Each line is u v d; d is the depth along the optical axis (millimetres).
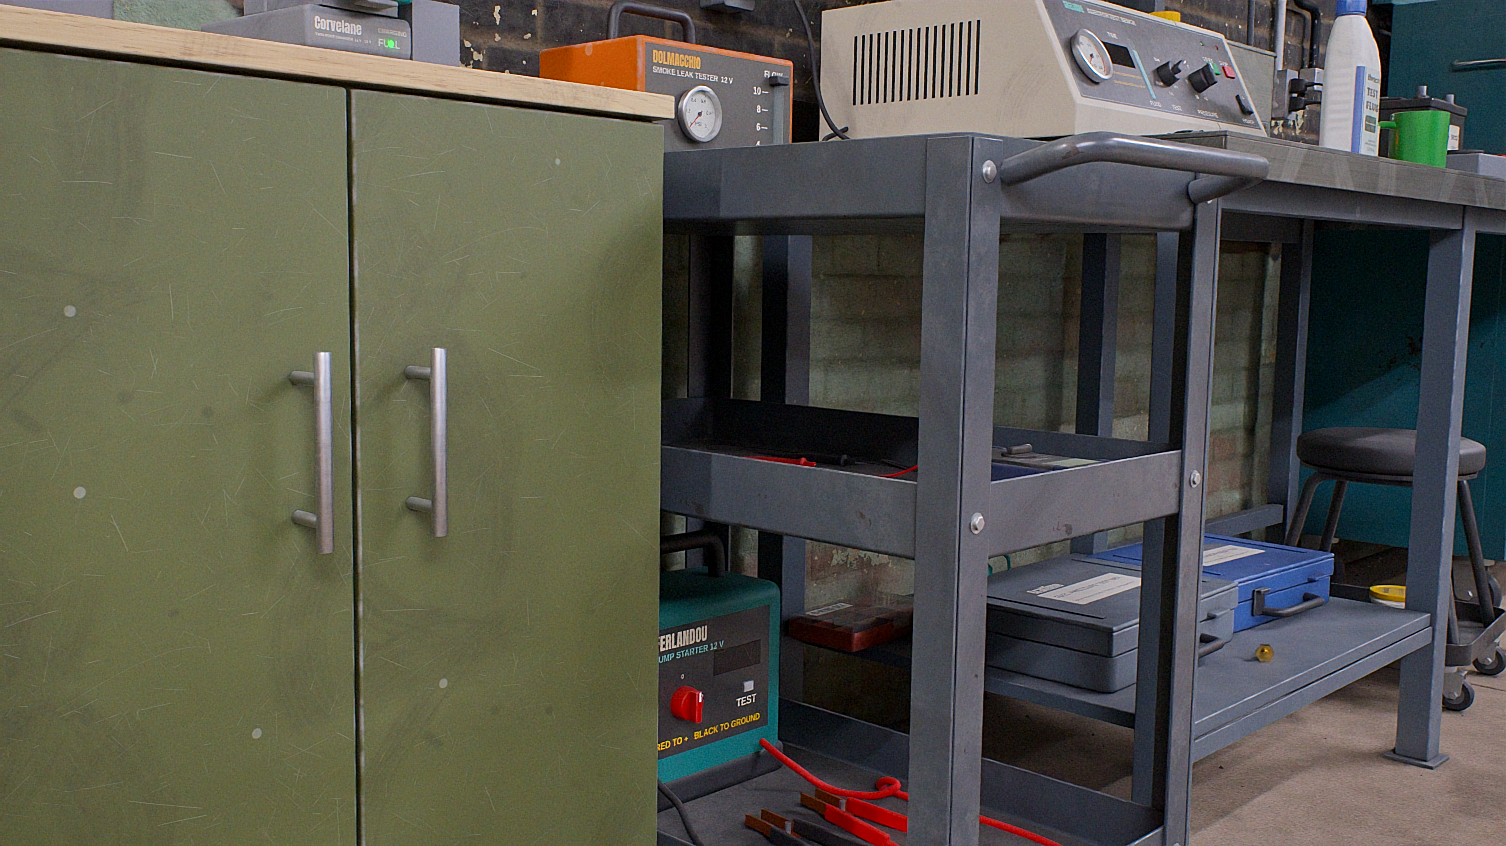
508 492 1147
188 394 949
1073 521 1261
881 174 1158
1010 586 1935
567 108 1163
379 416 1055
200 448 958
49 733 904
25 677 890
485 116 1100
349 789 1065
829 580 2212
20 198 863
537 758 1193
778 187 1237
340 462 1035
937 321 1123
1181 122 1844
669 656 1594
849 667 2262
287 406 1001
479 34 1661
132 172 910
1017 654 1811
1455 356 2135
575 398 1189
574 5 1751
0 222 857
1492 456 3018
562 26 1741
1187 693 1443
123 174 906
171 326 937
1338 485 2824
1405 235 3109
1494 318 2997
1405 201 1945
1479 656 2712
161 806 961
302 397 1009
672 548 1673
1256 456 3290
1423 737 2205
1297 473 3210
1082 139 1085
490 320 1120
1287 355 3167
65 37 868
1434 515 2171
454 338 1097
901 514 1167
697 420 1890
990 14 1734
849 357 2196
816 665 2204
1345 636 2034
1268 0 3131
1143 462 1344
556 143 1151
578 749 1225
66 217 883
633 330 1229
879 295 2235
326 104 1003
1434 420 2161
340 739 1055
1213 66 1981
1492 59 3293
